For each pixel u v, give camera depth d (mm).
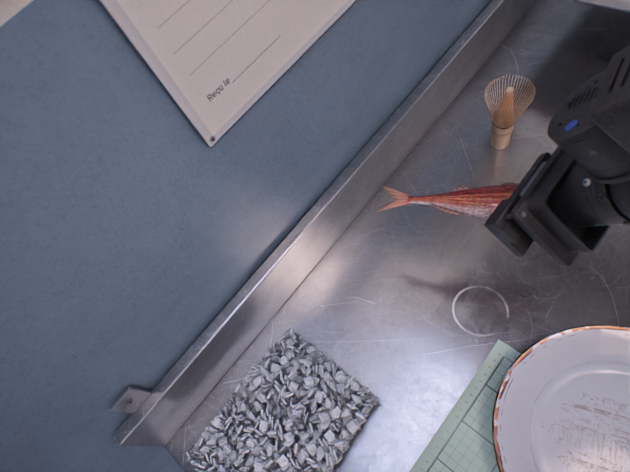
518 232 344
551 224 321
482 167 594
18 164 256
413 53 543
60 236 301
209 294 472
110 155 299
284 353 503
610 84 226
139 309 400
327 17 381
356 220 611
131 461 524
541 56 662
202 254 429
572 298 477
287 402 470
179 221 382
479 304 503
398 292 539
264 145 417
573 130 246
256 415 465
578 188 302
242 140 390
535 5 721
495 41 676
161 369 475
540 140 589
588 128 235
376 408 479
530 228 327
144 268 378
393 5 460
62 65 247
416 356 495
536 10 714
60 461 423
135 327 408
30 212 276
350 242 596
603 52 631
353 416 444
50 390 366
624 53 232
